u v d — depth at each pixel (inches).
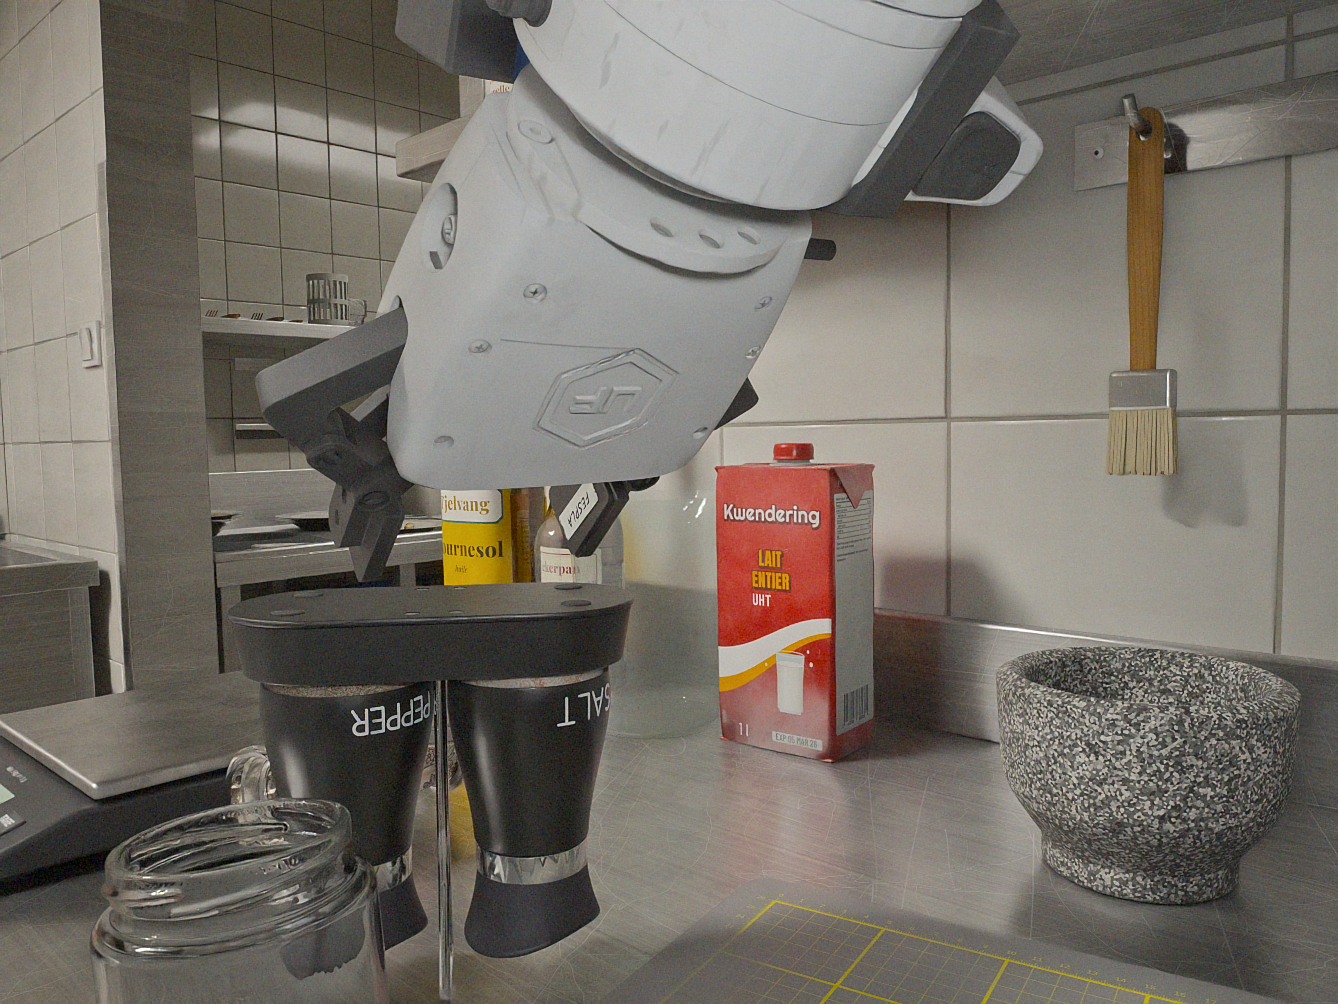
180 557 72.46
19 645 68.05
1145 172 22.37
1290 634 22.12
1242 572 22.70
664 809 22.18
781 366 31.01
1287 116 21.33
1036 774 17.71
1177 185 23.09
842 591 25.01
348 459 11.26
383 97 115.29
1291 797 21.67
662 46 7.22
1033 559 26.01
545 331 9.51
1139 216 22.51
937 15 7.22
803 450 25.92
